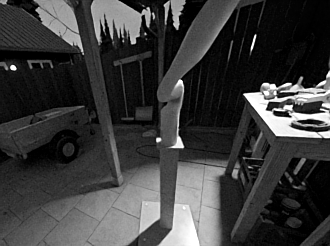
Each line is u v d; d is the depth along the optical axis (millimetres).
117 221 1286
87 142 3166
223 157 1841
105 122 1296
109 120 1326
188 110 2701
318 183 1130
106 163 2220
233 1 341
